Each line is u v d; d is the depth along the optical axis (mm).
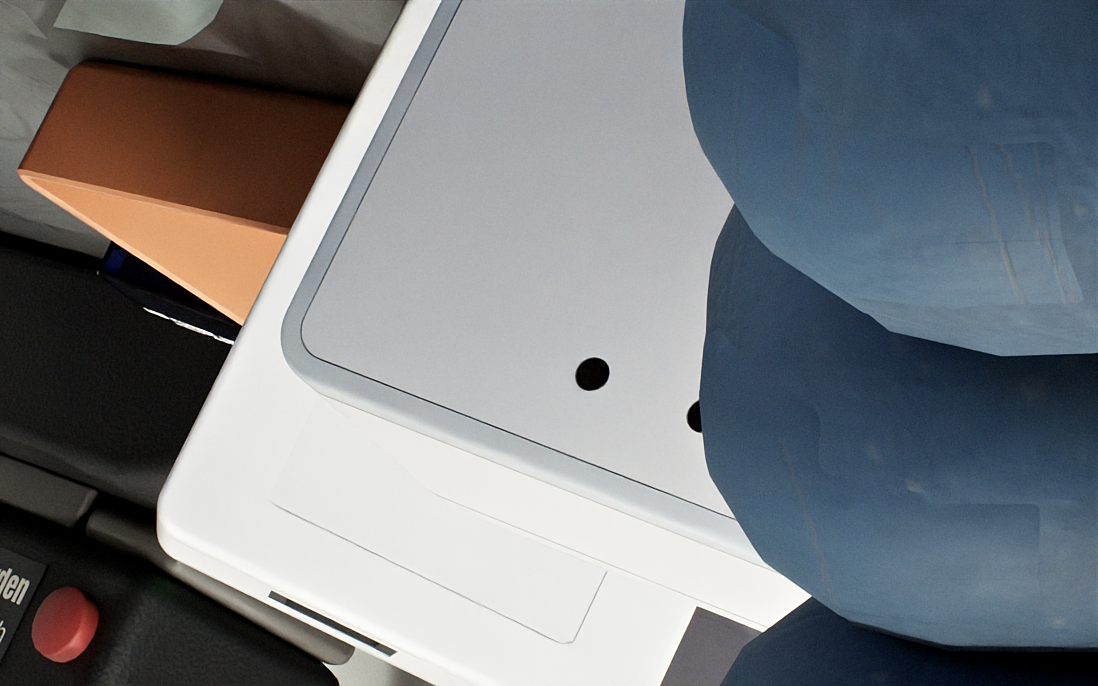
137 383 635
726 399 74
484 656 345
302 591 343
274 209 438
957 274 60
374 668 877
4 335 670
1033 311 61
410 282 200
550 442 193
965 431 70
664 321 193
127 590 635
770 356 72
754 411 73
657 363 192
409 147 203
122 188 464
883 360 70
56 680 635
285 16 414
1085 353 69
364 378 198
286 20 416
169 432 622
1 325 673
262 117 450
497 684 345
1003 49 57
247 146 449
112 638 632
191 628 642
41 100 538
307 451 346
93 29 335
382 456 347
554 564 347
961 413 70
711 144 63
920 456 70
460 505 221
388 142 204
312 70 435
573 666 346
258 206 441
